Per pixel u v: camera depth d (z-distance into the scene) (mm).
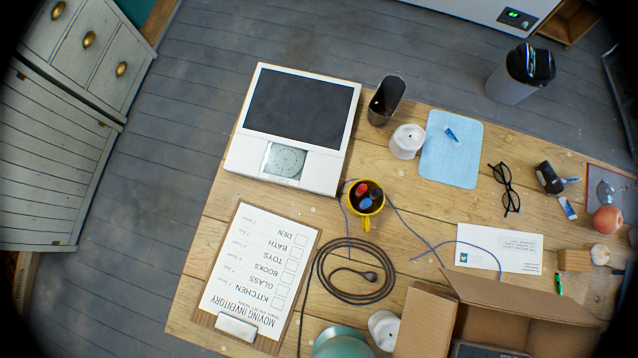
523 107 1672
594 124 1650
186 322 656
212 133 1647
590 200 705
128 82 1584
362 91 778
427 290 583
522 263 676
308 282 670
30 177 1117
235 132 708
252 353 642
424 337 481
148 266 1490
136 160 1617
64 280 1469
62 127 1233
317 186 675
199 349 1401
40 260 1492
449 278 517
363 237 696
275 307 659
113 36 1372
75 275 1476
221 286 669
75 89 1247
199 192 1574
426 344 472
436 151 737
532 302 484
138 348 1398
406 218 705
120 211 1553
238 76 1723
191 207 1557
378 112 758
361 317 658
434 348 454
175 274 1482
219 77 1723
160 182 1588
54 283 1465
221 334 647
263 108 716
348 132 703
